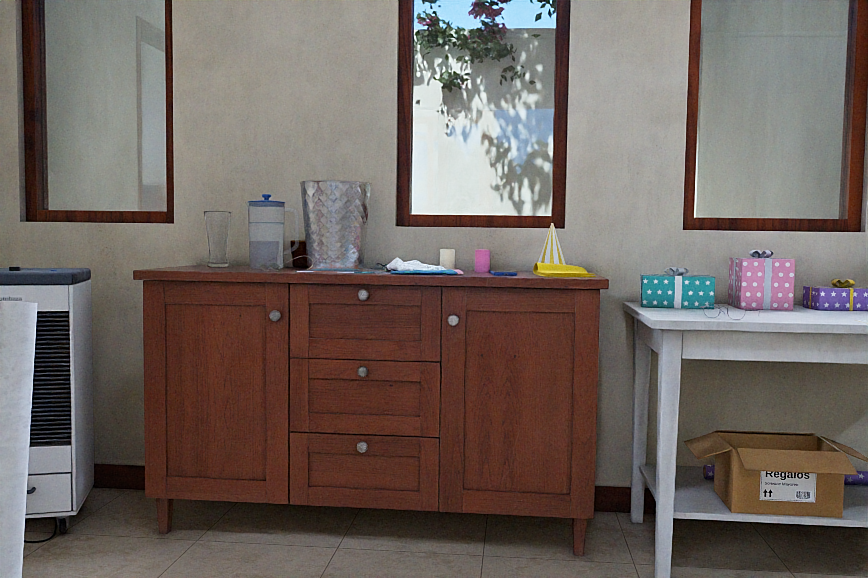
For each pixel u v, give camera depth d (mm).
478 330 2343
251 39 2806
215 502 2822
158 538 2482
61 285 2410
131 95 4027
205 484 2451
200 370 2437
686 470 2612
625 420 2761
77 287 2488
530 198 6578
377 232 2806
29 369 598
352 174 2801
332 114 2794
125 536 2495
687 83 2668
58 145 3396
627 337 2742
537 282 2289
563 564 2327
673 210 2699
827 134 3747
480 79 6556
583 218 2731
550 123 6522
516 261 2763
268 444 2422
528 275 2417
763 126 4729
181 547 2414
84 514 2684
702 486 2445
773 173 4526
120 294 2916
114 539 2469
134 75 4054
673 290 2474
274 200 2835
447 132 6611
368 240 2811
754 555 2414
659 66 2673
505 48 6411
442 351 2350
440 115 6608
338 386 2397
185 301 2419
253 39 2805
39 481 2427
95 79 3682
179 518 2659
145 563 2293
